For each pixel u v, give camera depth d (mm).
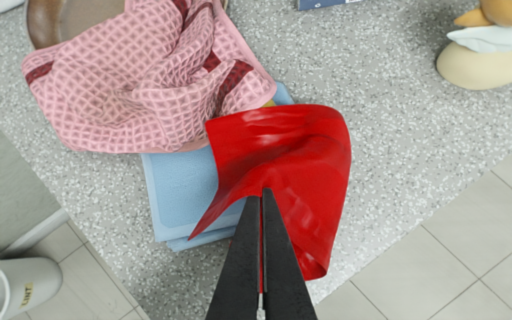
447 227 1130
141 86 228
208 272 290
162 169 294
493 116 293
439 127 296
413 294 1100
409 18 318
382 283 1115
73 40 272
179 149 291
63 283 1214
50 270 1166
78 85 269
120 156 318
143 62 287
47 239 1251
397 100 304
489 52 253
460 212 1135
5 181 837
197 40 256
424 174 289
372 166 294
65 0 351
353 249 283
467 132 293
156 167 295
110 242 303
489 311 1070
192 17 308
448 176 287
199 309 285
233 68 254
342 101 308
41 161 325
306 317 116
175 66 246
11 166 803
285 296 123
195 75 301
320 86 313
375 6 324
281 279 130
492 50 250
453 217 1134
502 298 1074
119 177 314
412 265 1117
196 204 284
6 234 1068
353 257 281
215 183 288
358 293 1116
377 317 1096
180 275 292
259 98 255
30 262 1121
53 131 330
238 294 123
